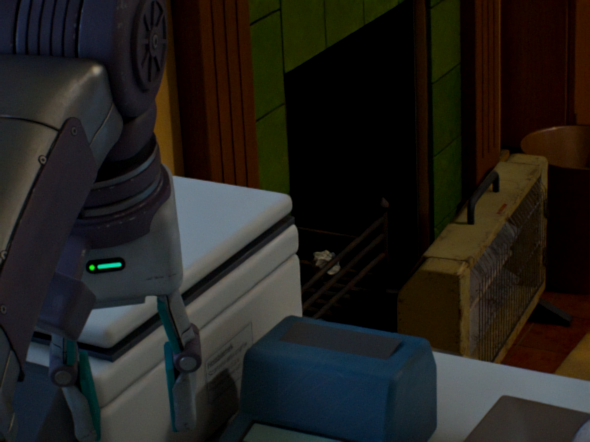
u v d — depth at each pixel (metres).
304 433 1.034
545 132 3.047
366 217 2.985
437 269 2.330
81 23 0.623
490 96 3.021
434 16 2.779
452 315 2.344
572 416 1.056
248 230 1.123
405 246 2.967
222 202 1.167
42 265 0.582
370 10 2.520
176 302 0.742
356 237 2.789
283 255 1.173
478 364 1.213
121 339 0.995
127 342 1.003
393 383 1.015
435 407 1.099
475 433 1.042
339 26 2.421
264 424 1.047
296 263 1.196
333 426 1.033
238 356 1.131
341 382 1.029
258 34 2.181
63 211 0.598
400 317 2.385
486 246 2.430
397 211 2.945
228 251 1.099
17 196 0.572
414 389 1.050
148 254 0.699
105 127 0.627
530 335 2.809
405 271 2.989
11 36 0.630
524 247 2.620
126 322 0.992
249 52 2.097
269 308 1.166
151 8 0.649
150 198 0.690
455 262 2.351
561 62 3.169
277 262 1.166
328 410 1.034
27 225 0.570
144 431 1.028
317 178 3.006
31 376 0.980
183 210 1.155
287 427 1.040
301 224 3.063
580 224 2.889
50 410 0.961
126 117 0.664
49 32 0.626
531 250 2.671
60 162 0.592
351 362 1.038
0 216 0.564
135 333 1.015
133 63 0.634
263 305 1.156
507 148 3.457
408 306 2.371
